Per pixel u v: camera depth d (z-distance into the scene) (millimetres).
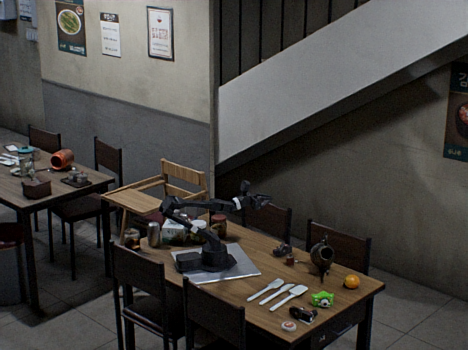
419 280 4859
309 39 3883
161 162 4645
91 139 5493
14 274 4548
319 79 3903
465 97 4300
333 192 5189
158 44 4674
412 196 4733
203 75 4466
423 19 3392
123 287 3783
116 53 5015
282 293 3300
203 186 4432
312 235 3749
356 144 4942
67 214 4815
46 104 5818
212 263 3500
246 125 4373
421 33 3417
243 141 4425
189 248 3740
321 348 3385
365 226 5064
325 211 5285
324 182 5224
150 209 4151
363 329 3463
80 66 5360
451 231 4595
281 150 5438
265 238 3854
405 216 4810
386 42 3560
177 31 4531
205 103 4516
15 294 4592
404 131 4653
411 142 4637
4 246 4448
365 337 3466
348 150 5002
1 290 4552
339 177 5116
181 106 4681
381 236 4989
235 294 3292
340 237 3628
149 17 4670
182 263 3470
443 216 4609
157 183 4637
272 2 5145
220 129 4541
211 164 4638
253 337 3426
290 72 4032
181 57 4565
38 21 5603
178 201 3376
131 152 5179
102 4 4992
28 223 4358
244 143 4423
